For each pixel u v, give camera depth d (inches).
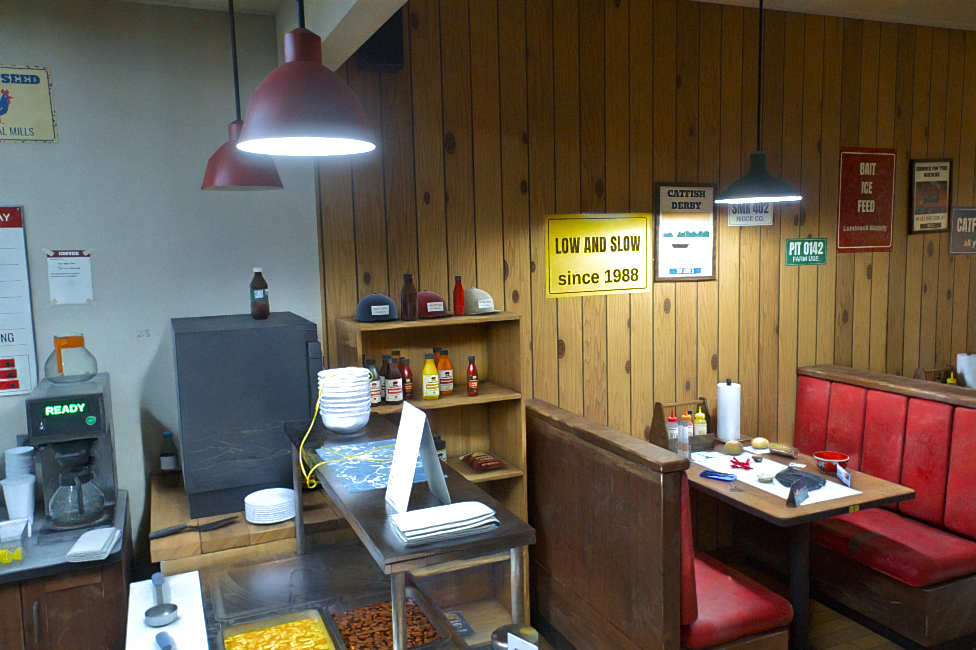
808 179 167.91
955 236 187.90
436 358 132.22
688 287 157.75
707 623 109.17
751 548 162.67
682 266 156.22
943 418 139.57
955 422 137.64
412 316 120.80
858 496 124.22
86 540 94.69
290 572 87.58
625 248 150.74
